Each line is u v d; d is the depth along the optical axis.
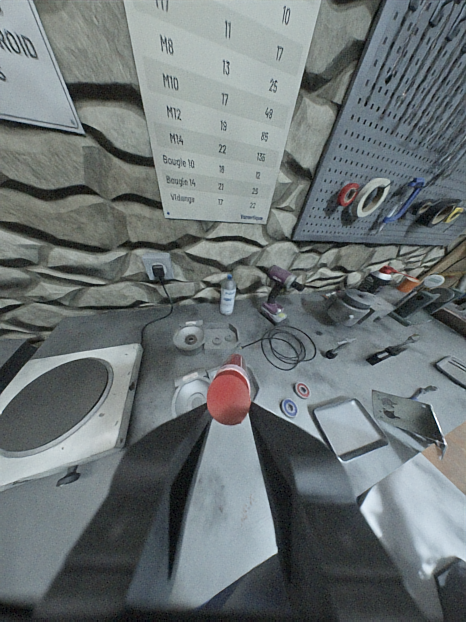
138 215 0.400
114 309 0.590
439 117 0.419
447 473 0.978
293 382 0.454
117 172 0.334
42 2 0.201
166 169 0.350
